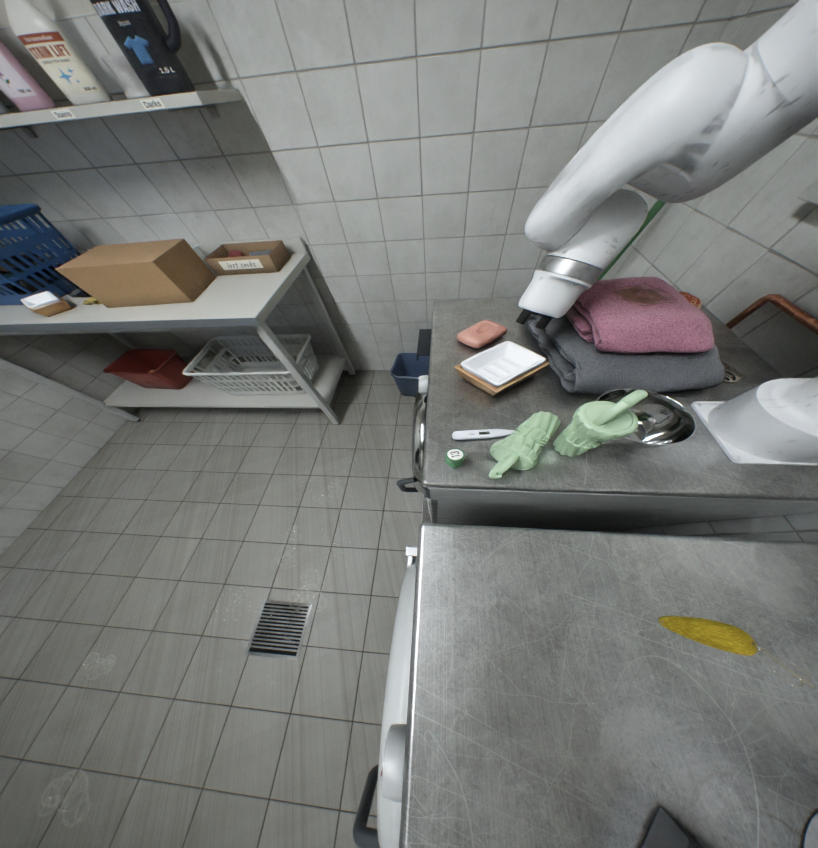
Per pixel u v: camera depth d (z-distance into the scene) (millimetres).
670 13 591
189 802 771
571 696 234
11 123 663
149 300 886
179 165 882
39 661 997
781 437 317
